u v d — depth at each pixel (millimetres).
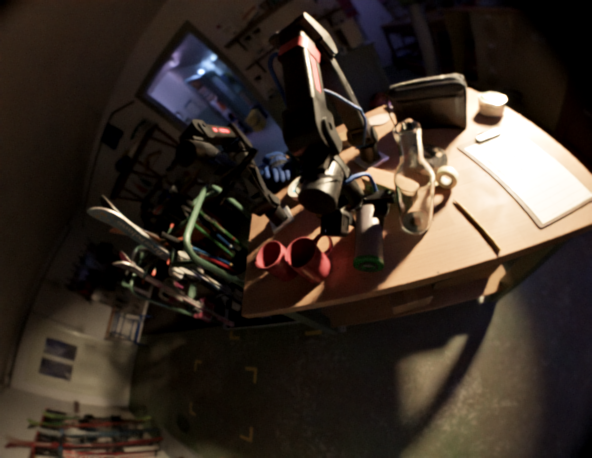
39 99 466
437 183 312
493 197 208
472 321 570
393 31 923
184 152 332
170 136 1916
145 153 2113
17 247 1134
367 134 363
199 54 2347
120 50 762
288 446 899
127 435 1473
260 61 1170
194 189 2766
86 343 2463
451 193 284
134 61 1011
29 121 513
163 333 2625
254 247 683
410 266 315
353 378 880
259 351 1380
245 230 2215
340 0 900
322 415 885
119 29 527
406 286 320
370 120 538
